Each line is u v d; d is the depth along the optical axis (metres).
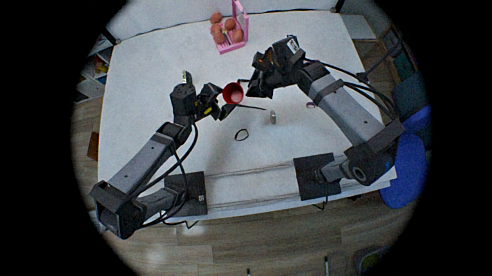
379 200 1.498
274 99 0.805
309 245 1.422
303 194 0.675
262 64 0.427
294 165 0.705
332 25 0.917
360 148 0.282
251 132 0.768
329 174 0.502
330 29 0.909
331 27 0.913
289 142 0.754
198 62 0.862
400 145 1.047
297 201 0.697
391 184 0.991
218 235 1.457
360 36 1.434
